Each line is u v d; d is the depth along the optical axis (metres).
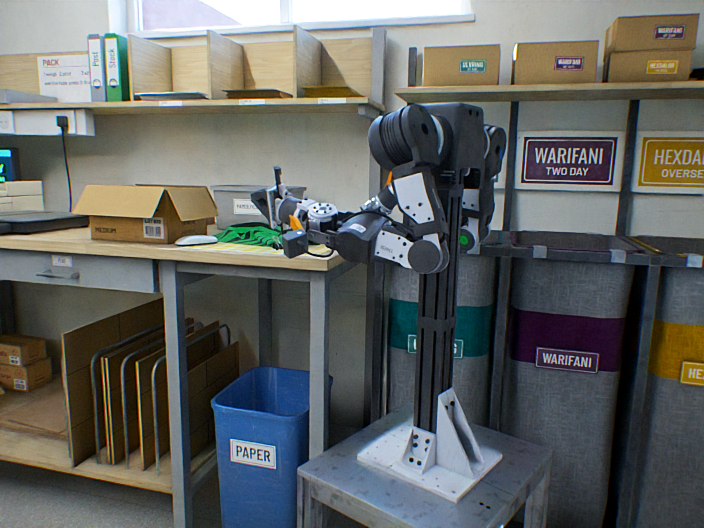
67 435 1.725
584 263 1.379
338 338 2.068
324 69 1.872
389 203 1.379
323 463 1.177
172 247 1.419
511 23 1.720
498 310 1.428
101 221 1.522
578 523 1.509
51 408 2.029
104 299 2.338
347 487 1.089
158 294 2.258
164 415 1.754
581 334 1.417
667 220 1.694
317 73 1.841
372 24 1.818
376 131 0.939
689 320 1.341
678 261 1.292
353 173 1.943
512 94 1.564
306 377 1.798
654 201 1.695
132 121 2.153
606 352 1.404
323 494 1.118
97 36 1.831
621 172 1.681
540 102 1.736
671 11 1.598
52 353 2.469
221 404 1.616
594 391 1.430
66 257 1.523
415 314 1.527
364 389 2.003
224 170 2.079
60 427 1.882
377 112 1.786
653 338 1.397
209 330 1.997
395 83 1.849
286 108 1.790
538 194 1.784
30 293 2.445
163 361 1.729
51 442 1.832
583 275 1.386
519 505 1.116
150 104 1.806
